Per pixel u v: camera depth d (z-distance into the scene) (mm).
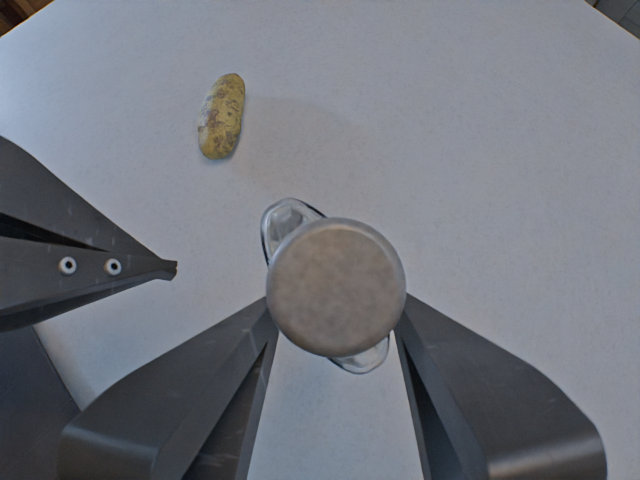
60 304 100
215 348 83
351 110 399
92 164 393
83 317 343
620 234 349
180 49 437
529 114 394
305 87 410
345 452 303
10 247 76
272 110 402
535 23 441
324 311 87
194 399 65
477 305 336
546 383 59
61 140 407
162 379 70
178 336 336
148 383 68
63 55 454
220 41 437
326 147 386
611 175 370
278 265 88
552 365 315
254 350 96
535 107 397
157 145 396
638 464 280
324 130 392
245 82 415
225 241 361
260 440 308
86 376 326
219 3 461
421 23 437
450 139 386
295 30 438
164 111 409
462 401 59
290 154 385
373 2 451
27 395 295
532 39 431
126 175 387
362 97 403
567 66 418
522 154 379
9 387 297
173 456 55
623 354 312
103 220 98
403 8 447
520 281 340
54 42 465
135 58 438
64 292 84
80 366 329
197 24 450
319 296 88
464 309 335
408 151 383
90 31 465
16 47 470
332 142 388
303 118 398
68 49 457
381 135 389
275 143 390
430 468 78
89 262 92
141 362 330
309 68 418
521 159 377
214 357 80
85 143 403
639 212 356
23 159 81
